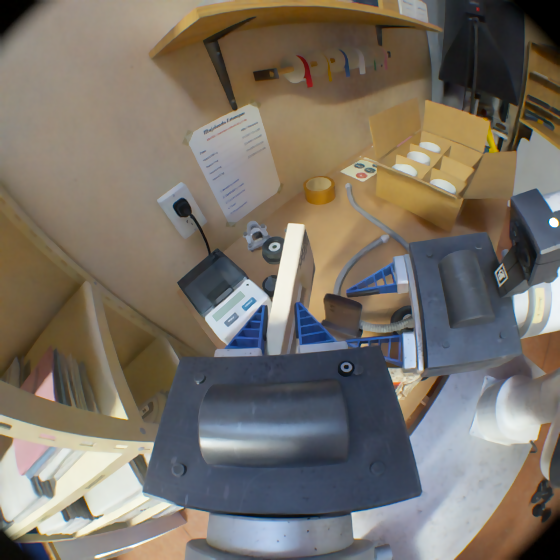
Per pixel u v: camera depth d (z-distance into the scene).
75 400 0.217
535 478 0.405
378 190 0.663
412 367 0.150
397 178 0.572
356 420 0.083
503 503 0.434
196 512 0.870
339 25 0.431
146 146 0.393
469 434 0.283
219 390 0.088
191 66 0.336
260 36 0.363
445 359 0.129
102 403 0.249
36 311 0.368
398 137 0.603
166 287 0.633
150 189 0.455
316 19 0.337
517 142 1.285
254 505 0.059
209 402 0.081
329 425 0.070
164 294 0.641
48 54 0.132
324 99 0.605
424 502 0.239
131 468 0.388
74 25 0.125
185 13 0.237
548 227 0.061
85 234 0.397
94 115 0.279
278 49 0.412
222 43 0.333
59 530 0.210
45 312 0.389
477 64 0.501
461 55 0.526
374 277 0.207
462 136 0.558
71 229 0.367
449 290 0.143
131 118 0.335
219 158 0.524
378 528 0.235
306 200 0.747
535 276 0.078
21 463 0.126
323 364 0.110
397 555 0.183
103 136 0.318
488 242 0.145
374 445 0.072
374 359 0.107
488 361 0.112
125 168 0.389
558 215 0.065
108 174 0.370
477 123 0.477
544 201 0.065
